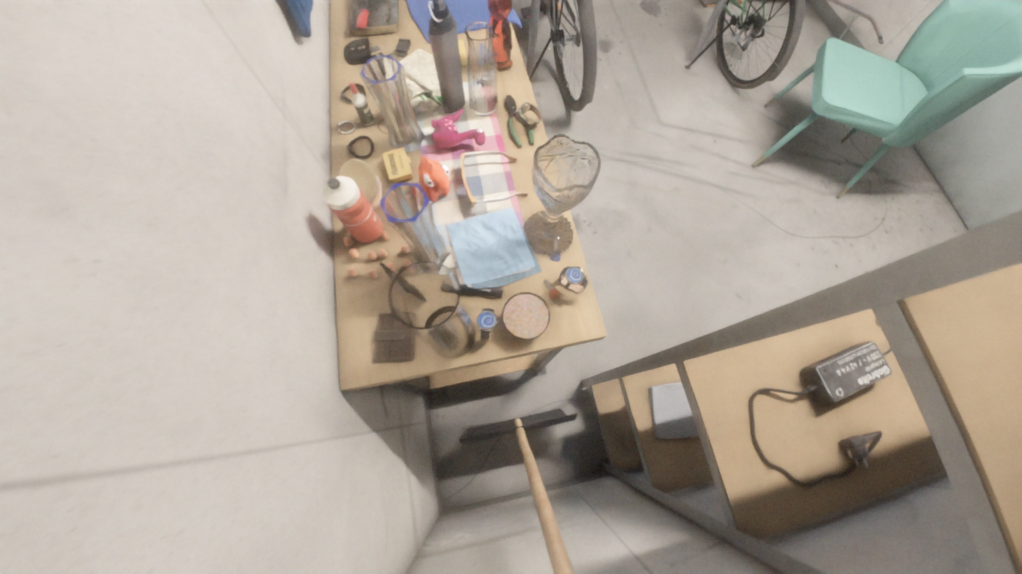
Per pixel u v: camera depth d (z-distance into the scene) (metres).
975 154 1.770
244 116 0.515
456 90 0.850
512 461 1.442
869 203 1.915
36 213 0.224
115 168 0.293
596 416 1.508
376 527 0.721
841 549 0.518
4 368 0.193
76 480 0.222
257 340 0.462
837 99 1.492
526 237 0.773
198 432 0.338
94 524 0.227
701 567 0.579
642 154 1.971
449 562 0.842
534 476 0.774
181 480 0.307
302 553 0.461
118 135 0.300
